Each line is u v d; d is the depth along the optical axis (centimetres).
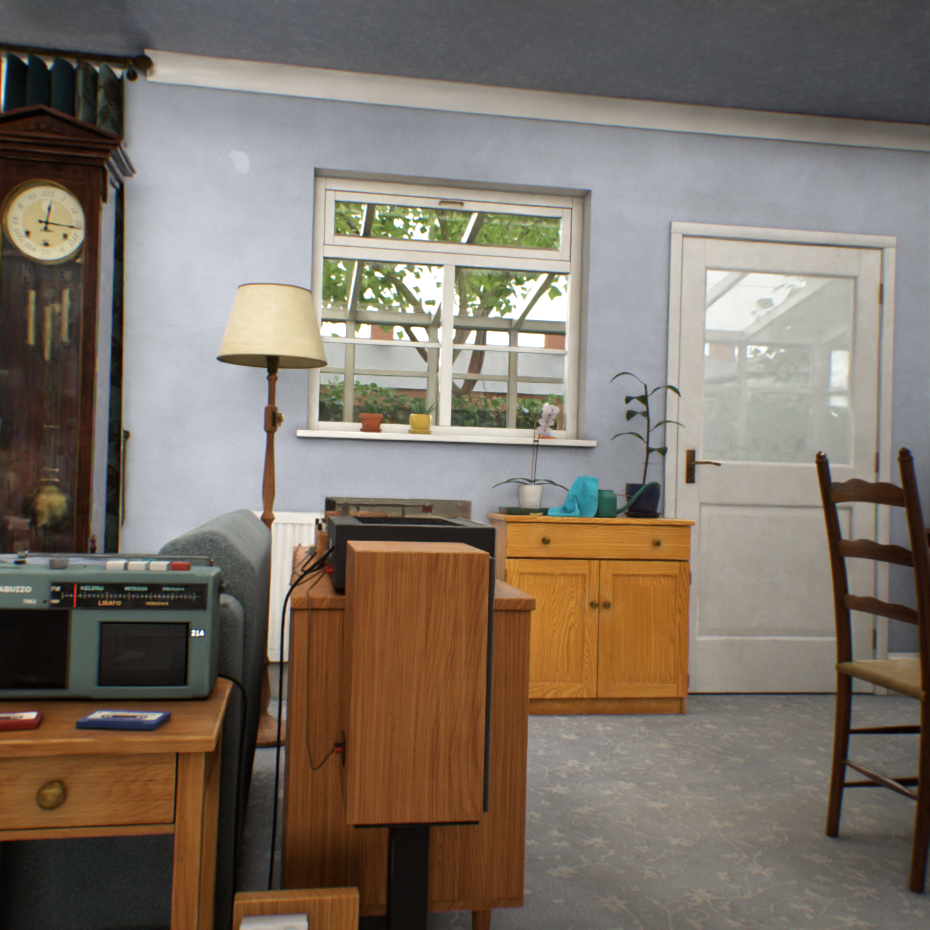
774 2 338.5
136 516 394.7
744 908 214.5
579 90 415.7
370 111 413.1
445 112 418.4
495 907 174.9
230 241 402.6
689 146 436.5
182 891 123.6
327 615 170.9
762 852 247.7
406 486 413.0
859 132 446.8
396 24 360.9
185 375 398.8
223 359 349.3
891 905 219.4
